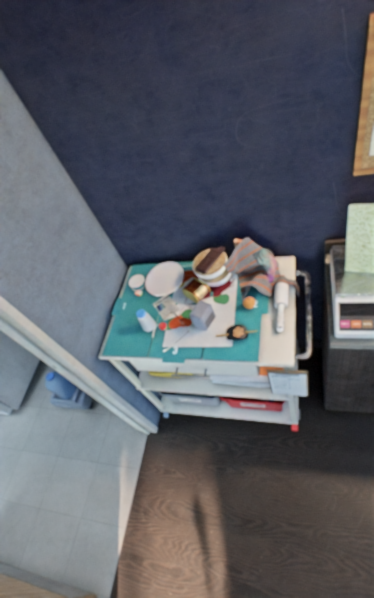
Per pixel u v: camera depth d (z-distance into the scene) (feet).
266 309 4.679
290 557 5.429
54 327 4.401
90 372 5.084
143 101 3.710
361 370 4.750
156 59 3.352
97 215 5.263
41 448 7.794
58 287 4.487
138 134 4.037
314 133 3.665
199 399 6.421
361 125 3.461
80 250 4.939
